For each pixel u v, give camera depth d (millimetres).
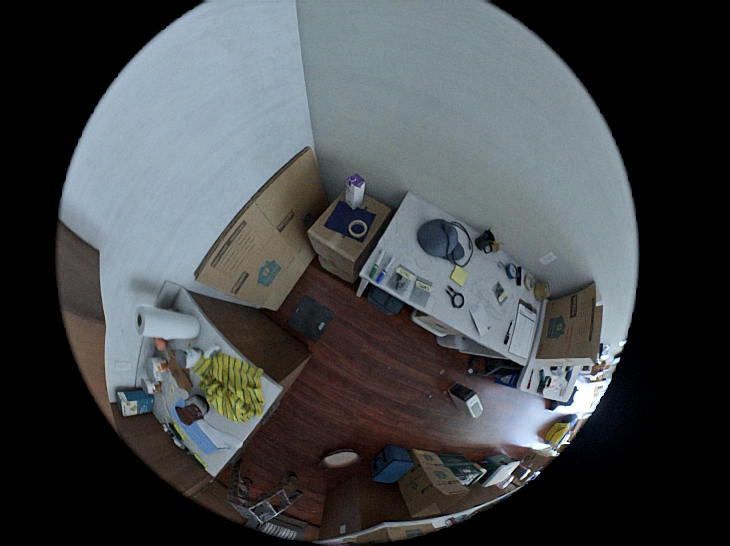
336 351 1317
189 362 389
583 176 168
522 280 721
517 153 376
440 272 749
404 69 371
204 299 713
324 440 987
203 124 359
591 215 203
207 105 320
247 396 434
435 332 1130
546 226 469
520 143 337
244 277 936
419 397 1142
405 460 705
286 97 575
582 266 352
